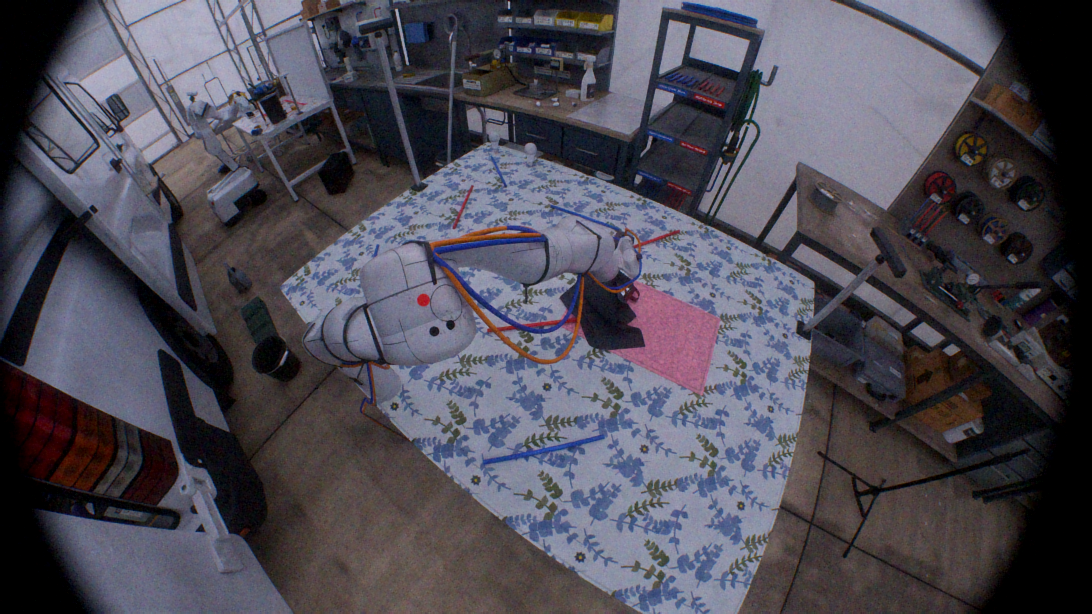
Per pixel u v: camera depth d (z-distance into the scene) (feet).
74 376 1.125
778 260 3.769
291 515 3.627
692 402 2.468
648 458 2.214
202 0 12.354
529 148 4.398
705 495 2.006
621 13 5.093
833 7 2.770
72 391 1.042
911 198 3.113
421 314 0.776
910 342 5.006
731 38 4.276
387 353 0.840
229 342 5.490
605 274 1.977
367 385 2.200
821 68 3.609
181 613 0.866
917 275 2.664
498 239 0.966
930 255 2.885
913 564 2.468
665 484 2.086
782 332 2.851
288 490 3.857
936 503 2.944
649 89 3.660
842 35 2.981
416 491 4.048
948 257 2.796
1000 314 2.206
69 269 1.532
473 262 1.042
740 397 2.465
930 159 2.569
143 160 6.526
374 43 7.031
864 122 3.653
